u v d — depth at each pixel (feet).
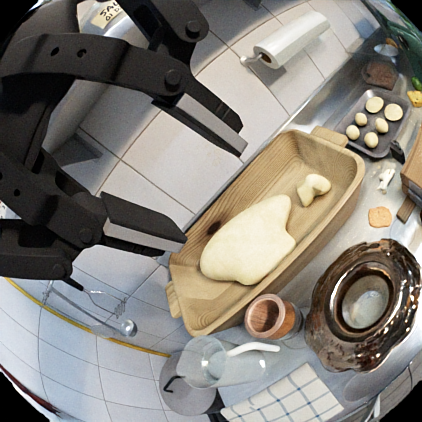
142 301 2.654
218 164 2.103
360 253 0.981
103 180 1.855
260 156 1.994
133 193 1.997
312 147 1.689
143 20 0.188
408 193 1.030
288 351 1.199
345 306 0.977
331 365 0.821
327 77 1.915
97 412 1.290
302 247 1.226
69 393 1.261
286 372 1.097
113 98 1.561
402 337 0.592
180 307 1.640
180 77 0.197
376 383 0.548
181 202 2.175
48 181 0.182
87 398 1.442
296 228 1.675
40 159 0.211
